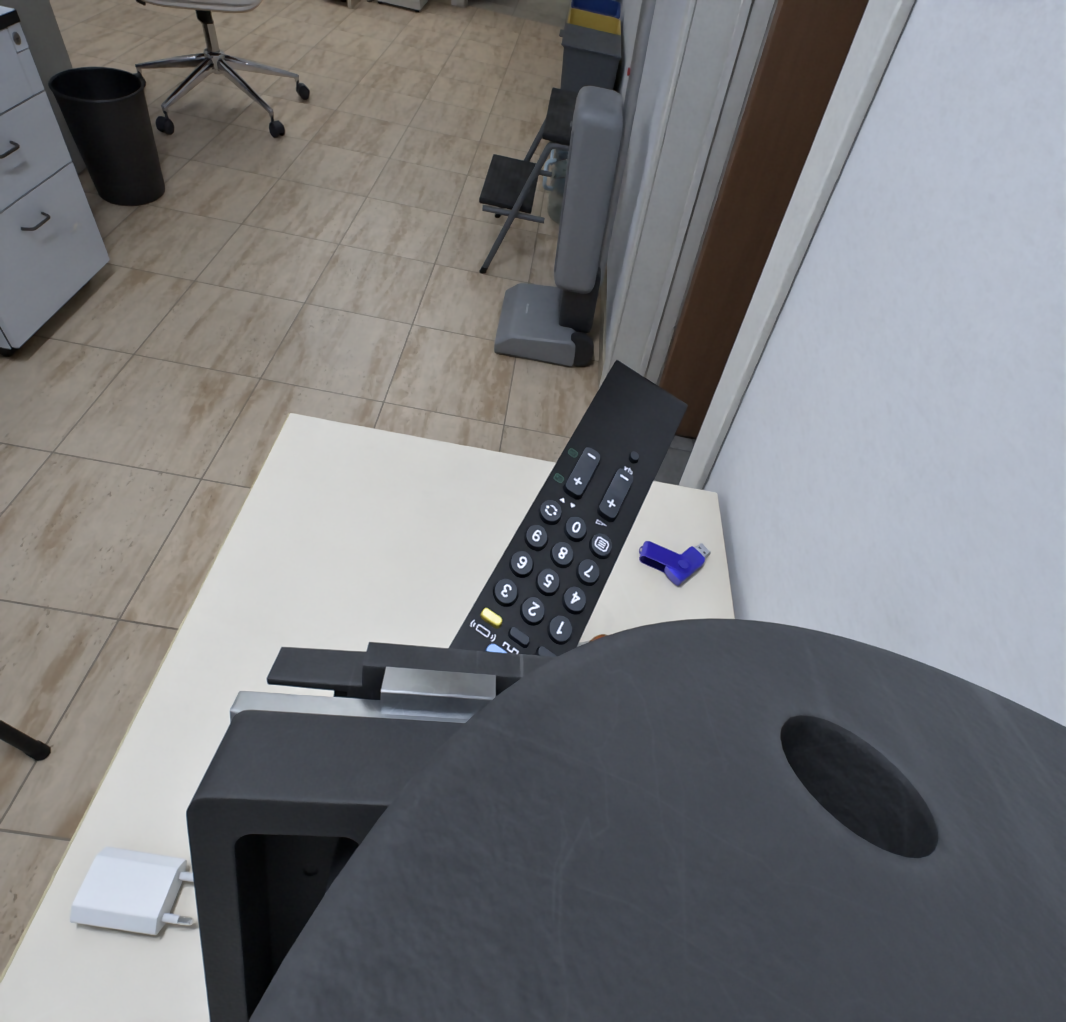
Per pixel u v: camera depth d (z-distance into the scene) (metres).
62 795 1.014
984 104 0.314
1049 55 0.275
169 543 1.335
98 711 1.103
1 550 1.262
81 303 1.766
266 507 0.520
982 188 0.307
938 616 0.297
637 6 2.459
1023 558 0.252
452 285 2.132
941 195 0.339
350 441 0.582
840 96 0.457
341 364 1.785
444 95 3.216
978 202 0.308
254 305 1.888
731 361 0.628
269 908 0.123
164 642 1.199
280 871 0.120
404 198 2.461
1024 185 0.279
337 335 1.864
